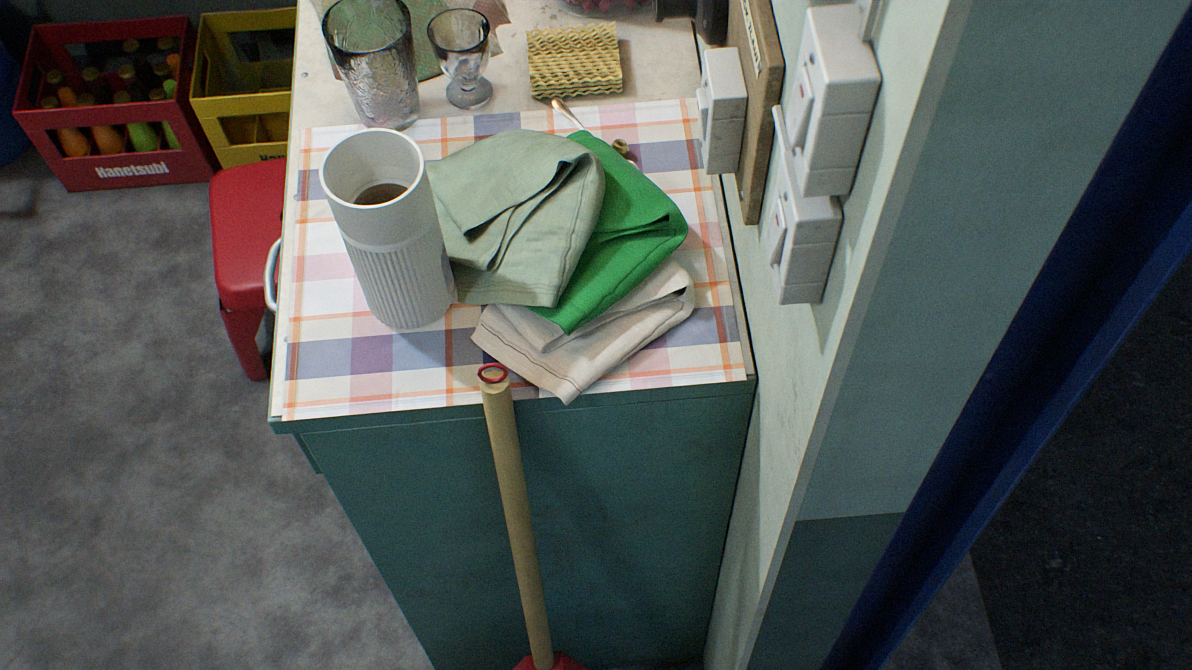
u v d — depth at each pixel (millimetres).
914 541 1149
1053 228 586
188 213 2234
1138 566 1814
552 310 958
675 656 1723
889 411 758
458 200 1038
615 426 1026
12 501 1921
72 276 2161
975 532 1000
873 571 1065
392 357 986
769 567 1015
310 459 1079
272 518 1892
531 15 1205
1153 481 1890
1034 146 527
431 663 1759
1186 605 1780
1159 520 1854
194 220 2225
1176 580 1801
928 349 688
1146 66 486
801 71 576
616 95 1142
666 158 1096
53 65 2244
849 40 548
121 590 1834
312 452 1017
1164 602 1783
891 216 565
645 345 982
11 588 1841
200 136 2196
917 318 654
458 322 1003
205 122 2127
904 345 681
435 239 929
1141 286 675
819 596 1101
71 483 1936
